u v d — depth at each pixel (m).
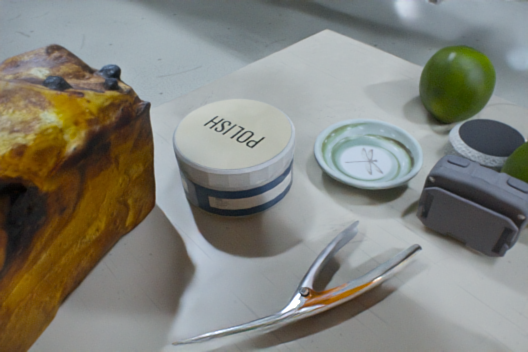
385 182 0.355
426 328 0.285
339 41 0.597
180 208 0.372
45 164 0.239
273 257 0.331
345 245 0.338
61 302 0.303
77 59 0.296
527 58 2.370
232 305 0.302
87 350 0.281
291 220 0.358
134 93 0.305
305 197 0.377
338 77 0.526
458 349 0.275
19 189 0.240
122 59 2.490
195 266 0.327
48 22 2.910
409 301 0.300
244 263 0.328
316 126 0.454
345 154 0.406
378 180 0.377
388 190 0.381
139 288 0.314
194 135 0.355
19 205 0.237
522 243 0.334
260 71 0.542
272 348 0.278
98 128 0.269
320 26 2.746
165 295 0.309
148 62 2.455
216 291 0.311
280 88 0.511
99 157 0.280
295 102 0.488
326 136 0.408
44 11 3.054
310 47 0.586
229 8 3.003
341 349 0.277
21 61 0.277
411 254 0.314
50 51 0.286
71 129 0.253
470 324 0.287
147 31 2.762
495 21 2.729
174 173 0.405
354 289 0.293
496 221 0.300
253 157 0.333
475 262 0.323
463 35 2.597
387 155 0.403
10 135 0.229
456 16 2.801
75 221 0.287
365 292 0.300
